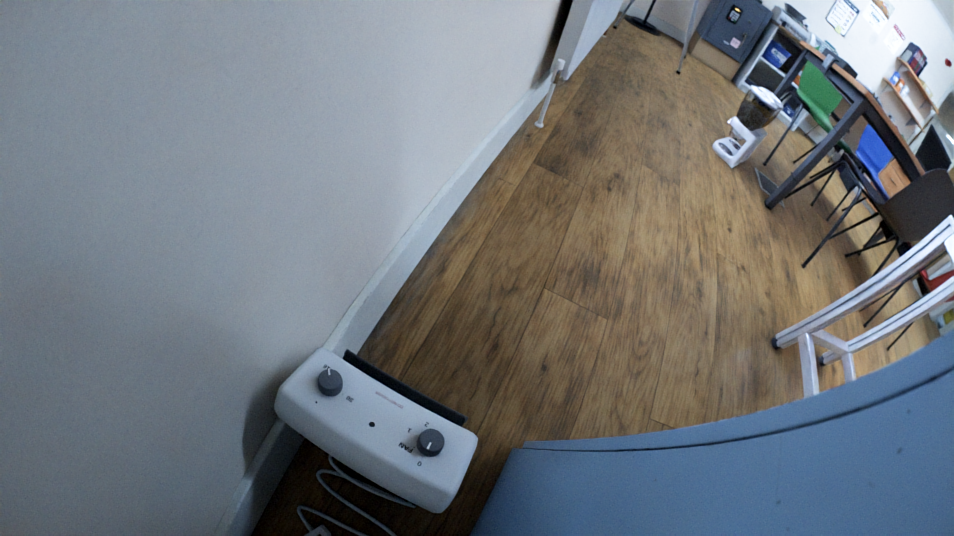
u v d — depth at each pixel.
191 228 0.162
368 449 0.274
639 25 2.306
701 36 2.054
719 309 0.773
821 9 1.356
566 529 0.211
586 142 1.027
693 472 0.133
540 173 0.896
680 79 1.714
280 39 0.157
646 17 2.289
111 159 0.084
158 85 0.094
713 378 0.660
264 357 0.306
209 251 0.186
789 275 0.935
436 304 0.642
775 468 0.085
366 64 0.256
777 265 0.944
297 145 0.232
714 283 0.818
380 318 0.605
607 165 0.983
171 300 0.160
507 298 0.678
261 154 0.199
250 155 0.189
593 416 0.577
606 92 1.284
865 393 0.060
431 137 0.481
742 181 1.186
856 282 1.104
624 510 0.166
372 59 0.259
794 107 1.160
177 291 0.164
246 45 0.135
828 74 0.764
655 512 0.139
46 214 0.051
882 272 0.399
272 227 0.248
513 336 0.637
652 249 0.832
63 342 0.070
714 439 0.135
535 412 0.566
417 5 0.264
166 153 0.120
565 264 0.750
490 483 0.485
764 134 1.134
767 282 0.880
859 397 0.062
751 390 0.657
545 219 0.809
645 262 0.802
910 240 0.583
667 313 0.733
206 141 0.146
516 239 0.760
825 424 0.072
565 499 0.247
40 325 0.053
